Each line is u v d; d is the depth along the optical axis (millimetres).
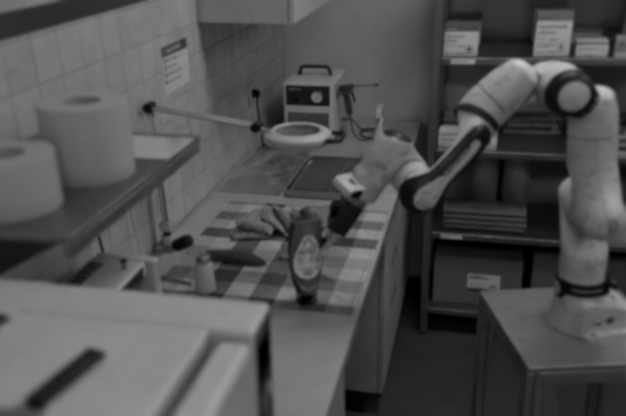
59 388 939
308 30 3493
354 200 1811
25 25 1582
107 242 1982
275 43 3431
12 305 1156
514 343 1927
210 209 2561
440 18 2916
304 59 3550
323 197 2619
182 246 1760
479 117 1722
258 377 1105
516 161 3328
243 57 2987
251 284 2039
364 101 3562
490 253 3383
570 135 1807
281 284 2040
